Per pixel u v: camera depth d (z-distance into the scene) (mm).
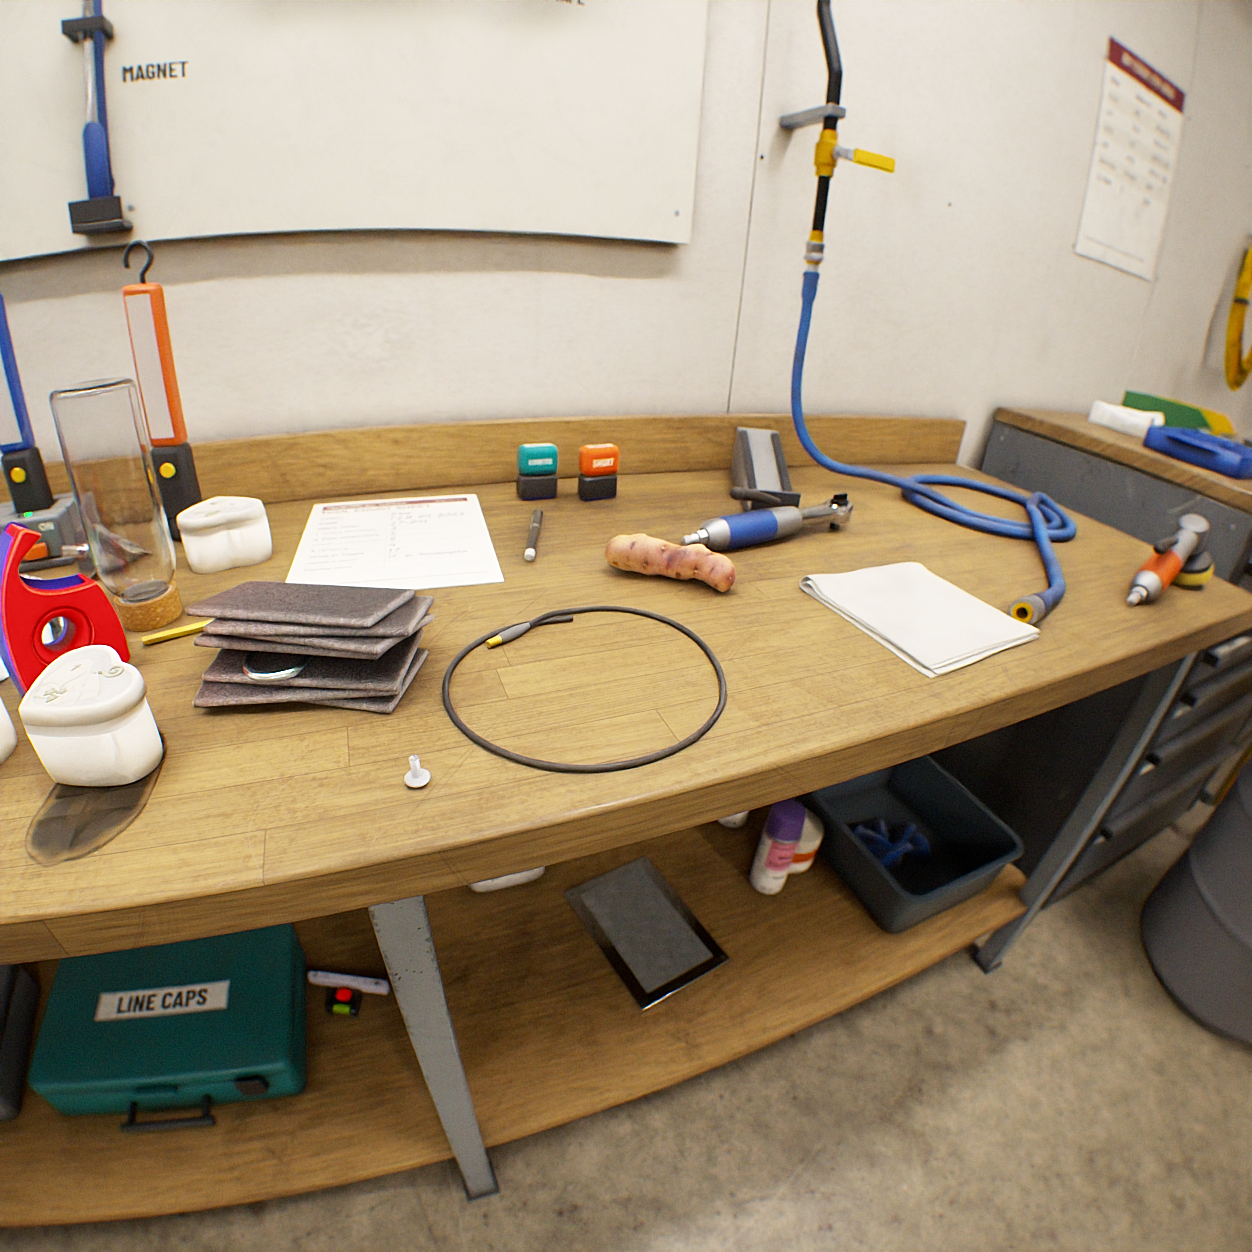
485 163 688
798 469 1062
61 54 460
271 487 791
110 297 626
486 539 711
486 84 640
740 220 850
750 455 890
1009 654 543
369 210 671
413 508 793
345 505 796
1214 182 1125
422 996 485
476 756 400
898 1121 922
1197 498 844
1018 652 547
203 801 347
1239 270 1312
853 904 1095
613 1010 913
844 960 993
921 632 560
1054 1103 914
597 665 499
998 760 1303
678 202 788
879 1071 1006
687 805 393
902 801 1327
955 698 478
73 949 281
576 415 917
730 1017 906
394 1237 750
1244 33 928
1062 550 803
